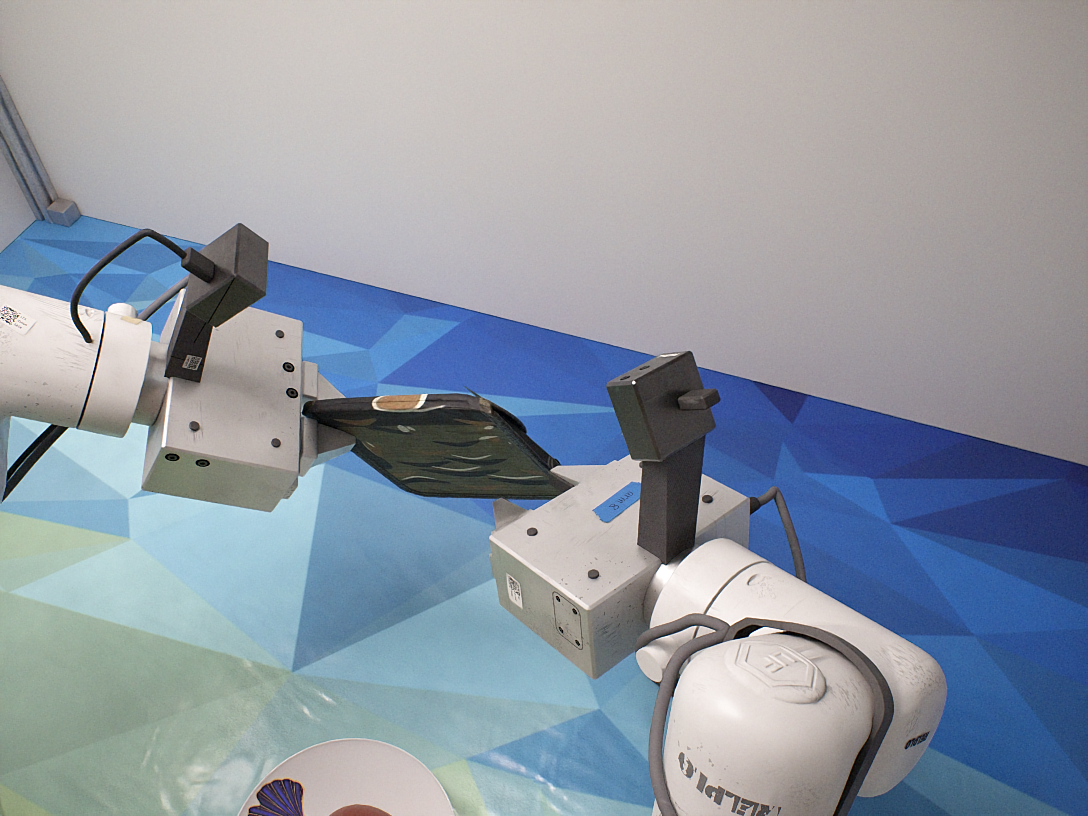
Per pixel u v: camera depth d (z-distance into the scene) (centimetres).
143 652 86.0
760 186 87.6
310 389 63.5
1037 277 84.1
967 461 99.4
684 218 93.5
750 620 40.9
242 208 115.7
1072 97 71.1
